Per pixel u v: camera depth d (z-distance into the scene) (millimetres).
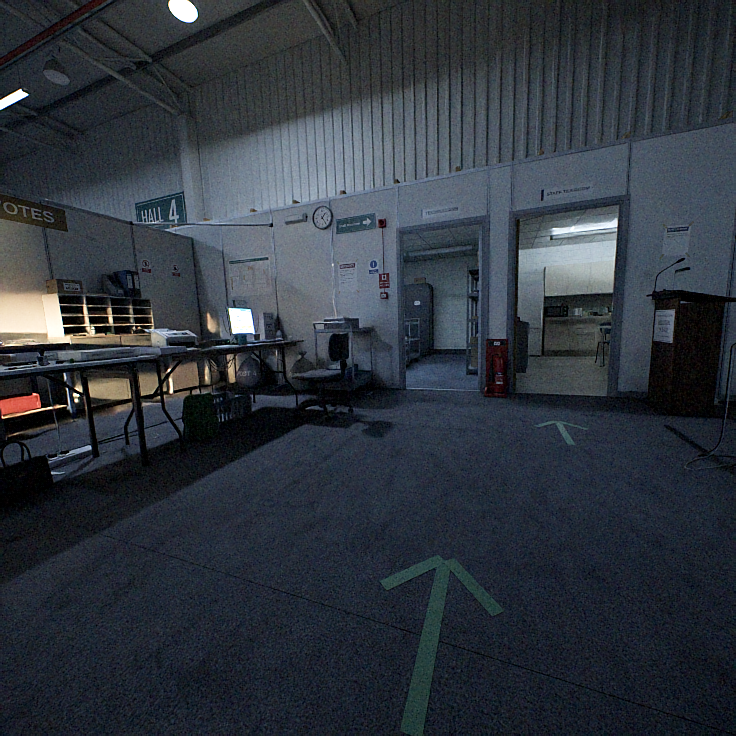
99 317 4399
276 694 852
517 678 869
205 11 8632
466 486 1885
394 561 1313
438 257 8956
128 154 12821
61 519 1699
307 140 10075
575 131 7650
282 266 5208
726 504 1617
